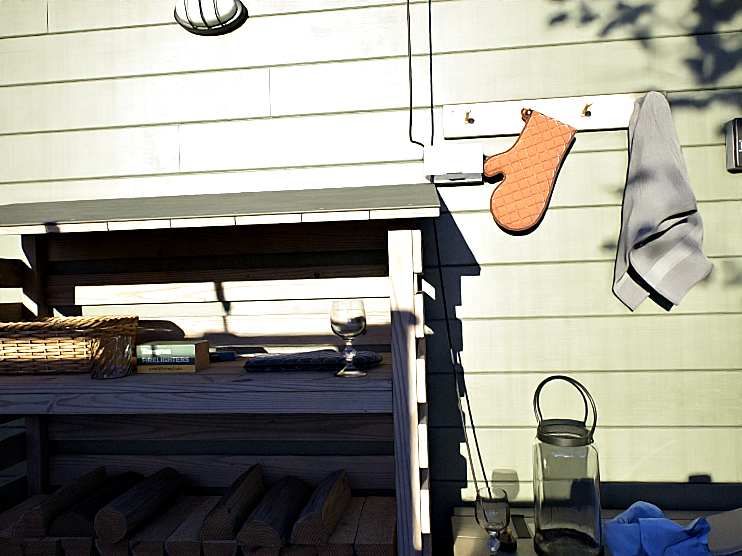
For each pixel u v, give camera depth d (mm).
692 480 1304
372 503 1265
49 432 1462
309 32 1416
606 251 1330
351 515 1203
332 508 1140
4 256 1504
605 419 1327
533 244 1349
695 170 1310
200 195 1386
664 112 1234
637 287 1303
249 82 1433
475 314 1364
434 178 1345
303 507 1230
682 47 1316
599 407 1329
